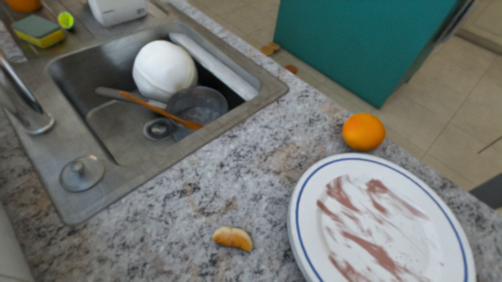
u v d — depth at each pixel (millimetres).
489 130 1907
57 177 409
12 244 328
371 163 448
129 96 541
